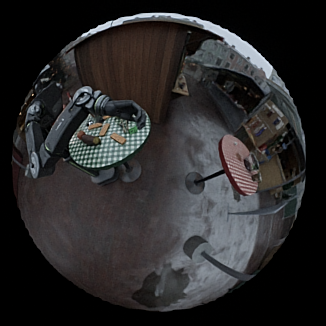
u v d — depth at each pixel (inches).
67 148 20.50
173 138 77.00
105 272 21.64
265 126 35.01
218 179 65.91
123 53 25.38
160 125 82.17
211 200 56.84
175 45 20.11
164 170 62.11
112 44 17.03
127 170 54.30
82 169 30.28
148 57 29.17
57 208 33.07
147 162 62.83
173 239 42.07
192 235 44.10
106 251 31.29
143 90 52.13
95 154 16.74
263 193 68.62
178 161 67.18
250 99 116.53
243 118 88.73
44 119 6.84
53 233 20.99
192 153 73.01
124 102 6.78
